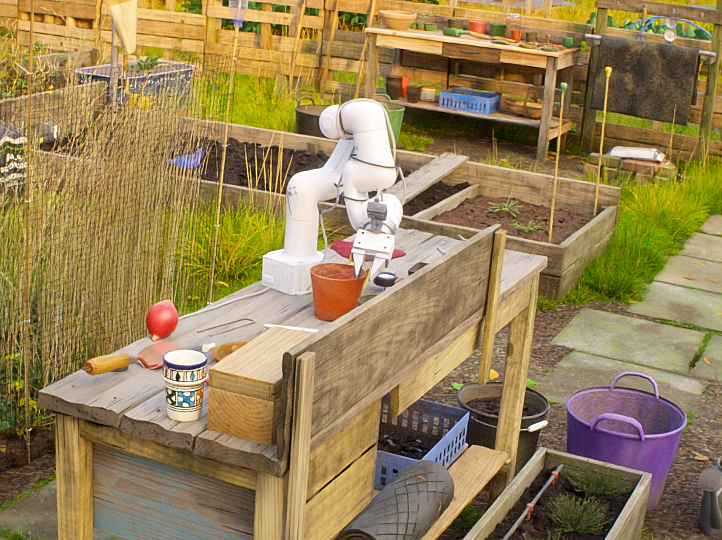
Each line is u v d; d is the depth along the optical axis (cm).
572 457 355.5
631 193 764.7
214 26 1063.4
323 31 1012.0
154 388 241.7
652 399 399.0
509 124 964.1
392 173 284.2
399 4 976.4
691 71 847.0
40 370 422.4
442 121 988.8
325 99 984.8
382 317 242.8
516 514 331.0
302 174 299.3
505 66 952.4
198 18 1060.1
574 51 902.1
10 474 379.2
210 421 224.6
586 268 621.3
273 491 221.2
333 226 620.0
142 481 242.9
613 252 647.4
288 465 218.3
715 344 541.0
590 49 881.8
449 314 280.2
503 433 363.6
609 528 327.2
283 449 214.8
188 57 1212.4
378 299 240.0
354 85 1013.2
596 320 561.1
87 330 431.1
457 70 978.2
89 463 244.8
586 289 602.0
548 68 874.8
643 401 400.9
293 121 901.8
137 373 248.0
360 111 281.7
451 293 278.1
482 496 388.7
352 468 258.4
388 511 292.7
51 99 733.4
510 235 610.1
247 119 938.8
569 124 931.5
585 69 925.1
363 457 262.9
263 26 1037.0
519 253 352.3
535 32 920.0
